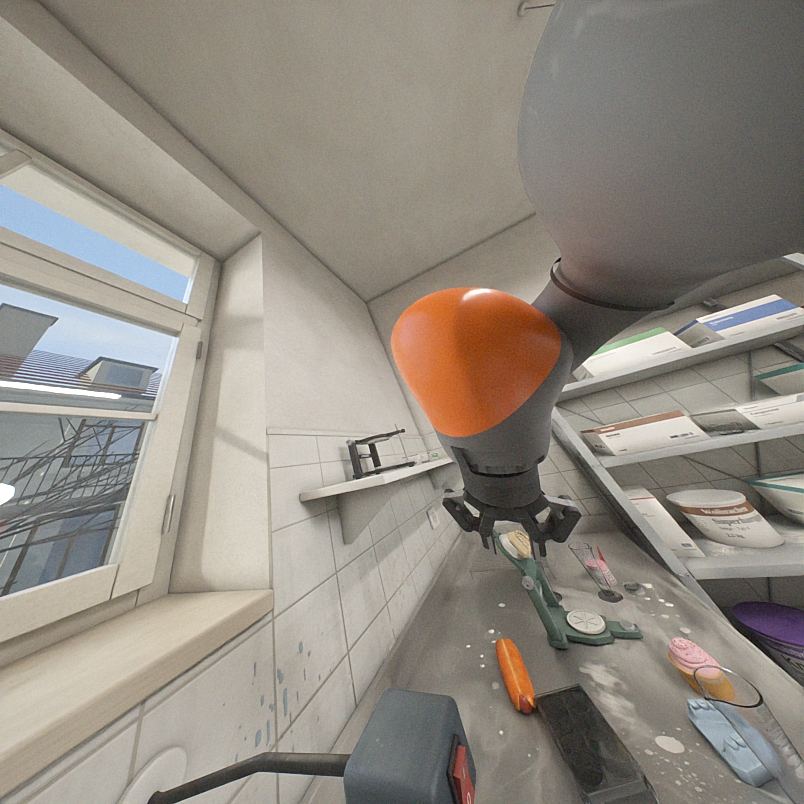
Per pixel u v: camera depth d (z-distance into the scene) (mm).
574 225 94
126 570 441
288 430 581
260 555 416
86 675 254
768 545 620
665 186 63
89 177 819
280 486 488
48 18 676
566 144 69
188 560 493
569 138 67
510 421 160
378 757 143
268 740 292
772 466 810
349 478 678
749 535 638
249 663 315
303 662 363
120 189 865
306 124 1027
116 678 237
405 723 158
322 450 648
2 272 518
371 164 1209
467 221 1624
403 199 1401
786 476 726
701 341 859
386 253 1723
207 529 502
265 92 922
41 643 355
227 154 1061
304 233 1461
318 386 811
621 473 972
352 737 351
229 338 818
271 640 346
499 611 615
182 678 265
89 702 214
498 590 704
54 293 584
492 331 134
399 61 922
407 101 1028
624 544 796
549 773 301
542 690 401
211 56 823
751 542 634
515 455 174
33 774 182
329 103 984
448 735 148
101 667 263
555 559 802
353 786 135
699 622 457
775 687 334
